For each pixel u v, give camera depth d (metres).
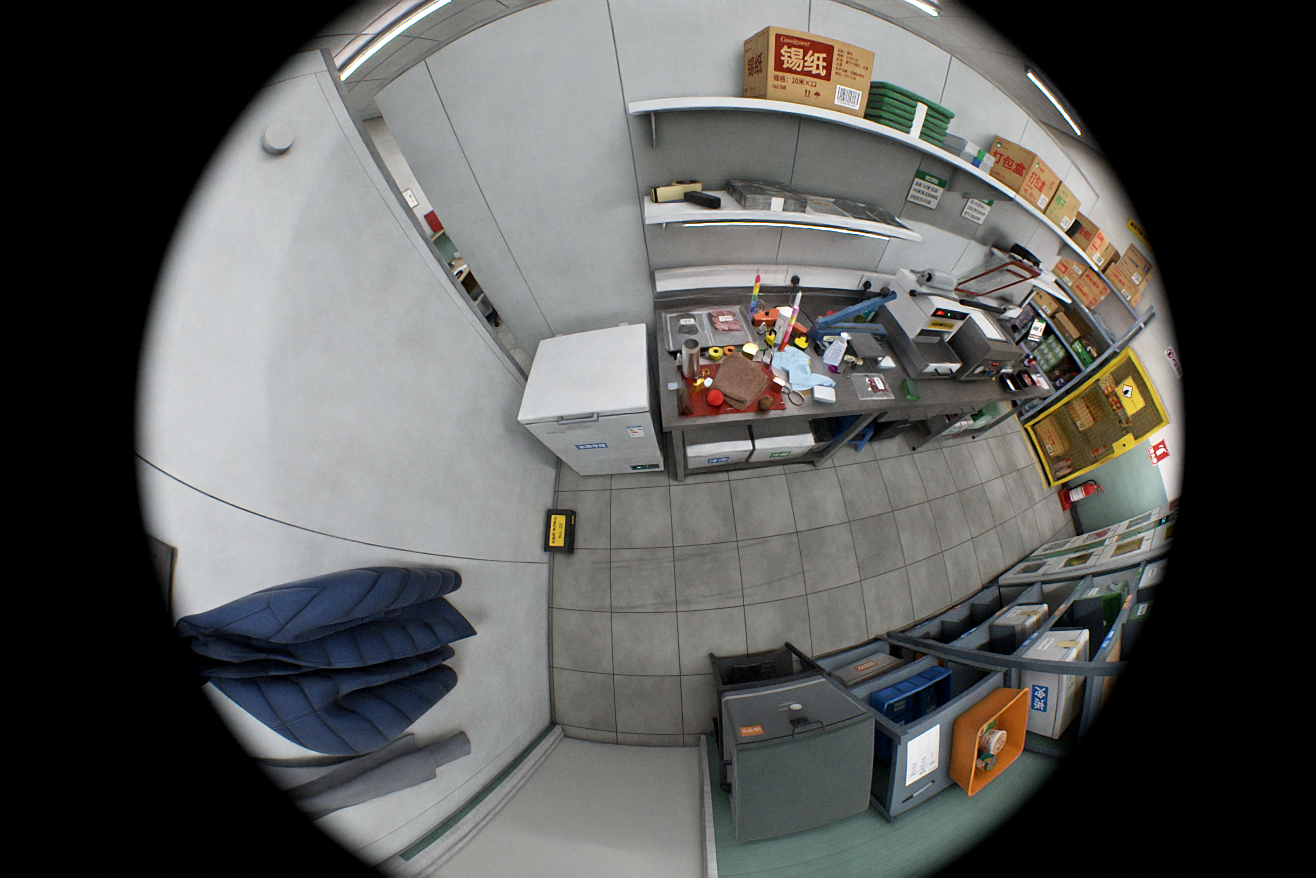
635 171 0.697
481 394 1.089
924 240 0.773
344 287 0.403
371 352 0.528
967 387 0.865
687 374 1.001
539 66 0.332
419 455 0.716
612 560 1.511
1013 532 1.066
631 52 0.334
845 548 1.365
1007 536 1.073
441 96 0.315
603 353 1.180
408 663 0.383
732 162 0.659
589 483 1.769
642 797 0.543
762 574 1.377
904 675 0.621
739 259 1.028
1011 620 0.483
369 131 0.856
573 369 1.154
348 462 0.450
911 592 1.134
